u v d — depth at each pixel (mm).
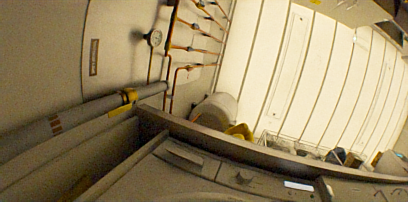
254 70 1584
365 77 1158
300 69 1428
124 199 243
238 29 1510
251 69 1591
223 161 468
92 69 323
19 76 111
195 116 1165
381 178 316
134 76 515
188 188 333
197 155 462
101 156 397
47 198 159
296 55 1384
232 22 1505
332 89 1356
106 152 420
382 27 599
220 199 272
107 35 333
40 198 135
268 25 1404
